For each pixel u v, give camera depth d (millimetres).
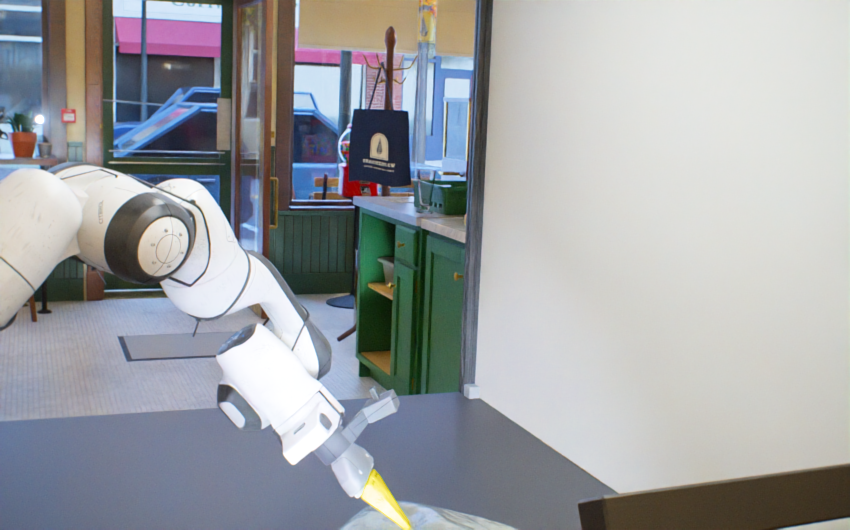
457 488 1816
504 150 2241
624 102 1782
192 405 4651
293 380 1389
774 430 1430
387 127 5588
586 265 1916
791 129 1388
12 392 4734
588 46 1894
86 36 6631
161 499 1713
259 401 1388
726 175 1522
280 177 7227
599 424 1880
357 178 5694
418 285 4372
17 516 1619
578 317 1947
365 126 5641
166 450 1951
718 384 1548
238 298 1333
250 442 2017
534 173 2108
